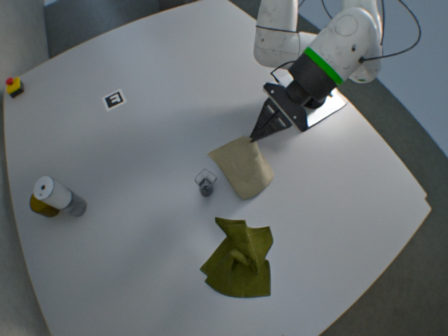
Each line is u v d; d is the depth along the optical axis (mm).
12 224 635
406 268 1306
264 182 654
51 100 822
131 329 507
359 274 582
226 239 623
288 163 730
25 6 1743
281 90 474
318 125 800
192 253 604
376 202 680
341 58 362
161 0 2241
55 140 740
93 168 699
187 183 690
